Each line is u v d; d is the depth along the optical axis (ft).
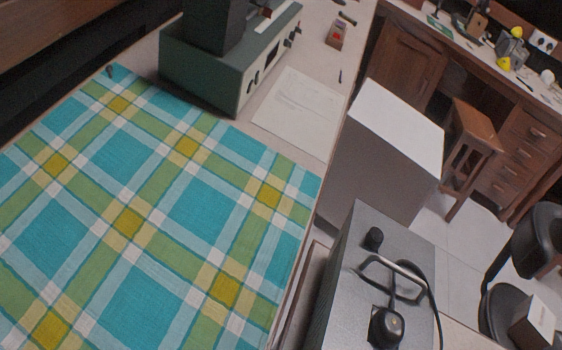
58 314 1.376
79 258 1.581
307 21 4.241
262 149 2.467
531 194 6.946
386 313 1.270
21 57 1.609
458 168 7.049
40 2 1.600
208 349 1.506
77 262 1.564
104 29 2.475
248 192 2.179
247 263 1.857
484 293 3.550
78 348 1.319
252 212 2.088
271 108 2.810
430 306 1.432
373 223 1.668
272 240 1.998
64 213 1.705
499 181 7.087
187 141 2.318
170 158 2.180
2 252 1.452
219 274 1.770
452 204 7.422
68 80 2.378
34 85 1.968
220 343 1.540
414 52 6.602
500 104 7.020
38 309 1.356
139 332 1.458
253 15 2.873
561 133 5.942
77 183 1.851
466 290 5.874
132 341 1.422
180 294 1.639
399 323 1.253
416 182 4.565
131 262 1.664
